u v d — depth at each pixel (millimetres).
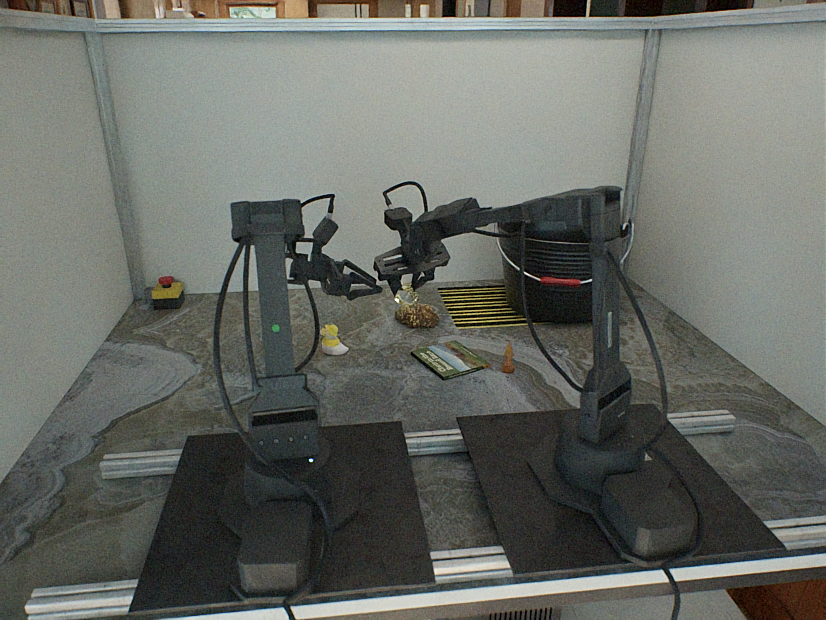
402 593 835
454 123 1748
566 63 1720
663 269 1740
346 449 1072
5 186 1119
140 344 1538
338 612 830
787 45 1235
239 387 1342
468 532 939
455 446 1118
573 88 1748
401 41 1650
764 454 1111
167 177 1715
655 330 1592
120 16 6088
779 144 1271
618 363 942
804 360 1234
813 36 1169
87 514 981
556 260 1531
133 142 1670
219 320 743
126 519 970
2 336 1082
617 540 859
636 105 1782
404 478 999
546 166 1825
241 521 898
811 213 1196
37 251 1228
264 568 767
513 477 999
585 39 1702
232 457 1053
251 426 890
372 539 876
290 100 1675
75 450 1136
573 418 1005
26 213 1191
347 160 1753
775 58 1269
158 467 1068
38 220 1239
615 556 844
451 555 856
